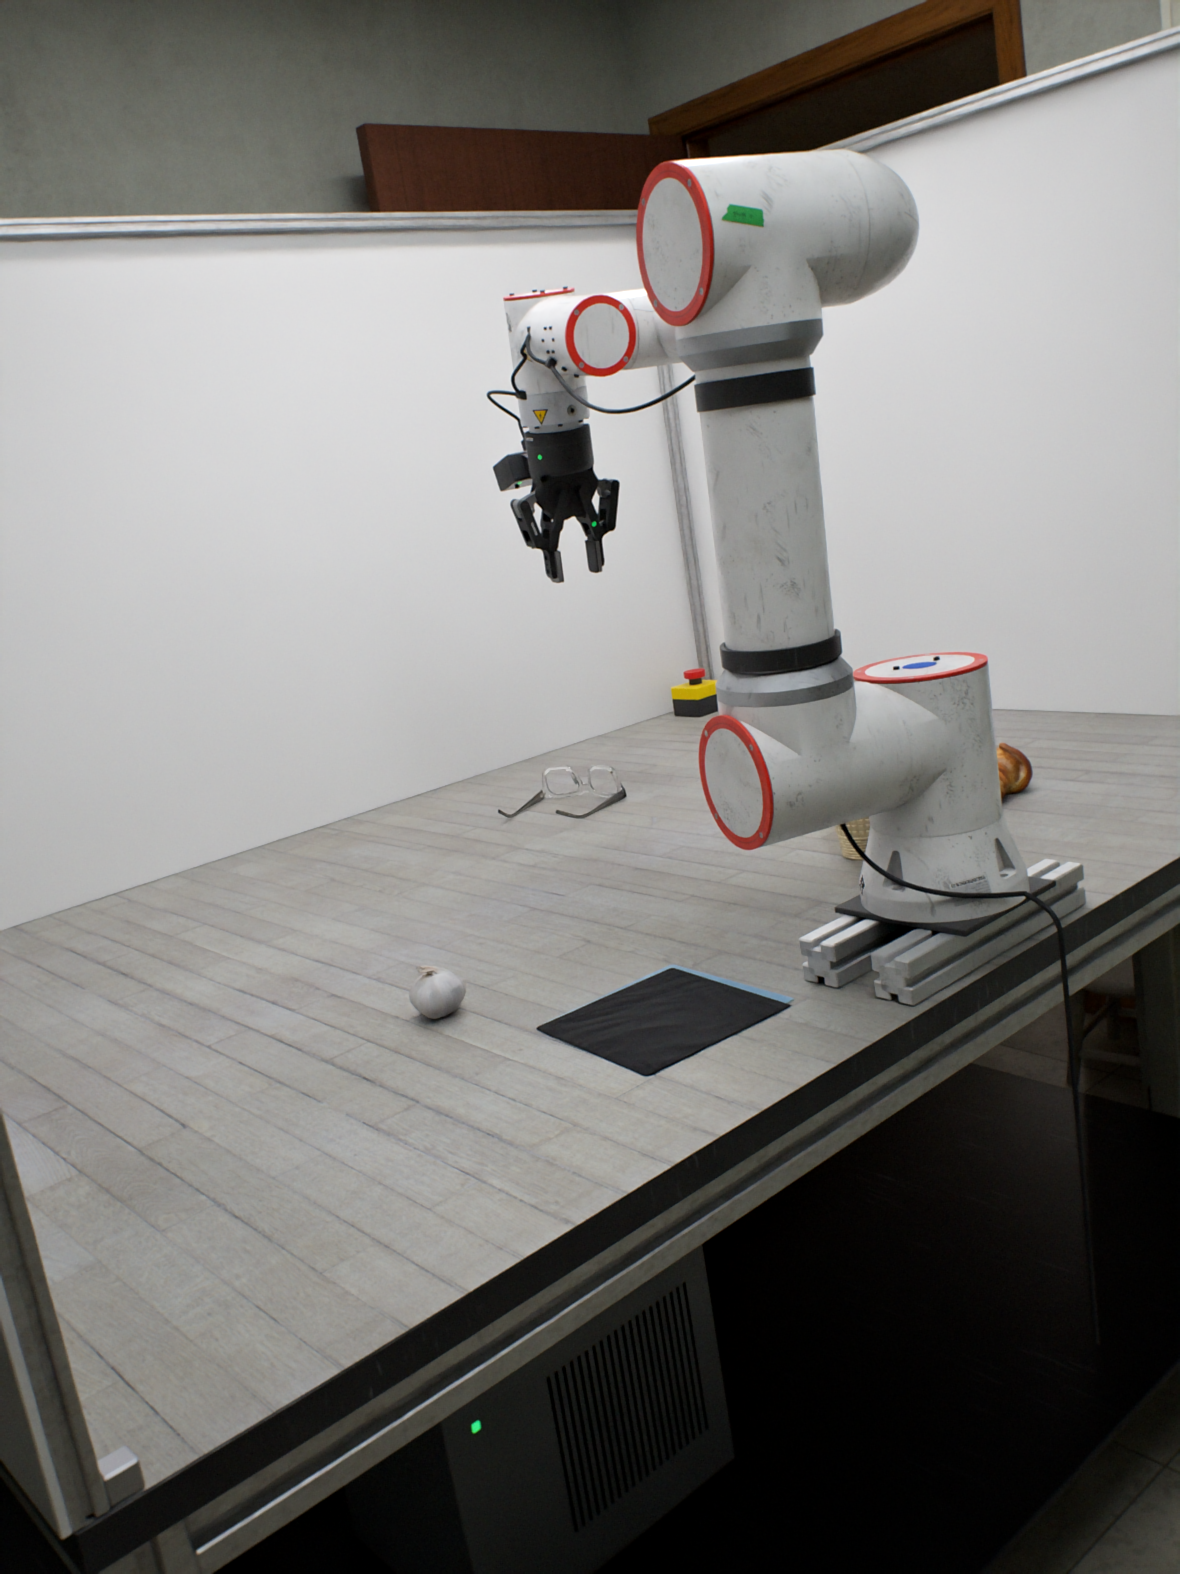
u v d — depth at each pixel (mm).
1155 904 1407
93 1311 899
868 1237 1948
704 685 2515
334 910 1686
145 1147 1126
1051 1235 1887
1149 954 2218
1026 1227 1914
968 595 2182
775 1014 1183
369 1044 1259
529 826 1934
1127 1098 2684
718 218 1009
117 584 1906
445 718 2271
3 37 2485
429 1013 1278
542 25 3226
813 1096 1058
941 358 2111
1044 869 1318
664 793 1998
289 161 2851
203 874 1959
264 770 2066
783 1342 1755
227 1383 803
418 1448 1350
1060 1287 1775
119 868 1933
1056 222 1923
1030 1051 2934
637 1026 1198
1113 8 2481
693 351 1071
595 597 2465
